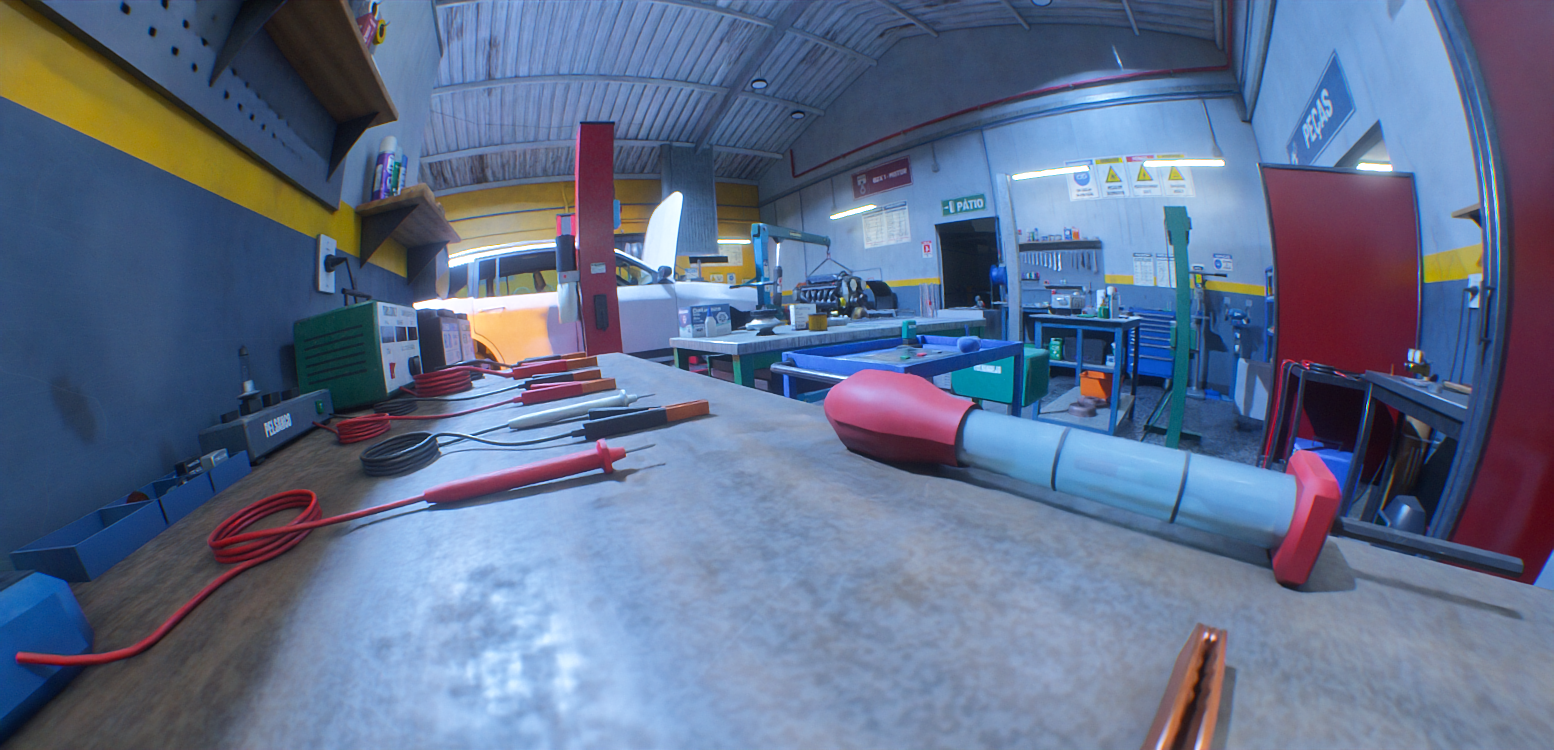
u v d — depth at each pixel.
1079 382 2.916
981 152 5.065
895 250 7.110
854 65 6.308
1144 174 2.936
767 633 0.085
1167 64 1.869
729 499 0.159
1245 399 1.548
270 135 0.155
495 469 0.197
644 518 0.146
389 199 0.611
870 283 7.404
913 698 0.059
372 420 0.262
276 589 0.050
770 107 7.447
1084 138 3.528
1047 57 3.425
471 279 3.128
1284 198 0.463
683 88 6.312
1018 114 4.239
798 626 0.086
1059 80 3.454
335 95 0.271
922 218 6.420
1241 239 1.919
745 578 0.108
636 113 6.679
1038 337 2.249
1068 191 4.042
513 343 3.356
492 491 0.160
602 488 0.174
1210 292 2.523
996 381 1.287
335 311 0.365
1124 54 2.360
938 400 0.164
